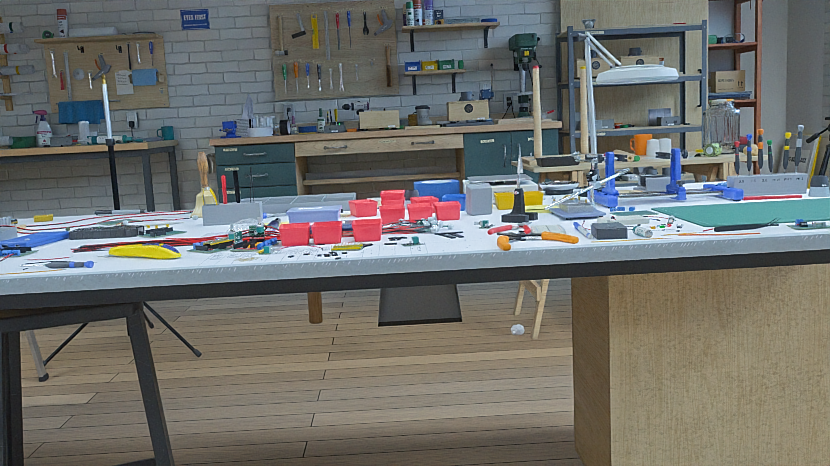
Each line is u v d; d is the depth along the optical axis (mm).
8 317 1388
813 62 5828
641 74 1626
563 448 2244
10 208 5549
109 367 3244
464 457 2218
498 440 2322
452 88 5520
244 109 5328
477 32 5475
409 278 1300
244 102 5494
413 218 1611
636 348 1699
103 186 5547
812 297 1695
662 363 1706
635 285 1679
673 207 1623
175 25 5406
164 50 5424
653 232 1333
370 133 4838
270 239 1390
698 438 1733
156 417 1489
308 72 5415
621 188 2089
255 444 2383
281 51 5382
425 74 5360
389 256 1229
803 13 5930
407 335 3496
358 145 4868
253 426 2526
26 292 1208
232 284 1293
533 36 5136
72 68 5407
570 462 2153
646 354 1702
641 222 1436
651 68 1632
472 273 1302
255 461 2262
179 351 3426
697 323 1696
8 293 1208
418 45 5475
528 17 5471
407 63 5437
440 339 3407
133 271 1211
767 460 1746
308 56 5430
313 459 2255
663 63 5322
